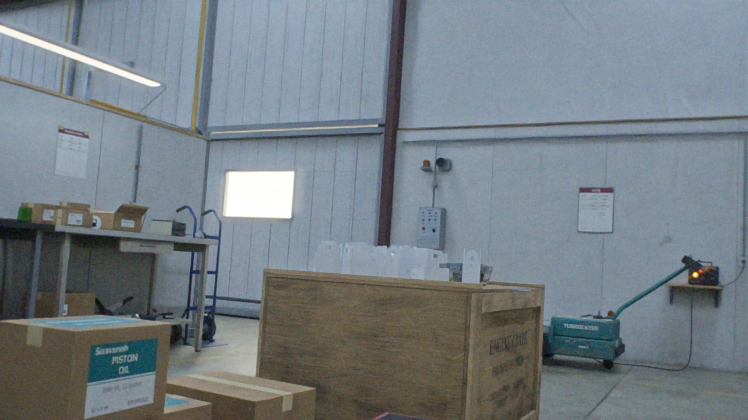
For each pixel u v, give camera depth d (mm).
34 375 1530
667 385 5213
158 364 1754
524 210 7267
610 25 7112
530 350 3079
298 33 8891
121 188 5513
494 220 7407
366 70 8365
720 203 6418
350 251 2709
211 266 9148
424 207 7658
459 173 7645
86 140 5189
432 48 8012
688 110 6679
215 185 9265
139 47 10206
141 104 10064
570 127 7134
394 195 7986
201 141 6371
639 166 6783
